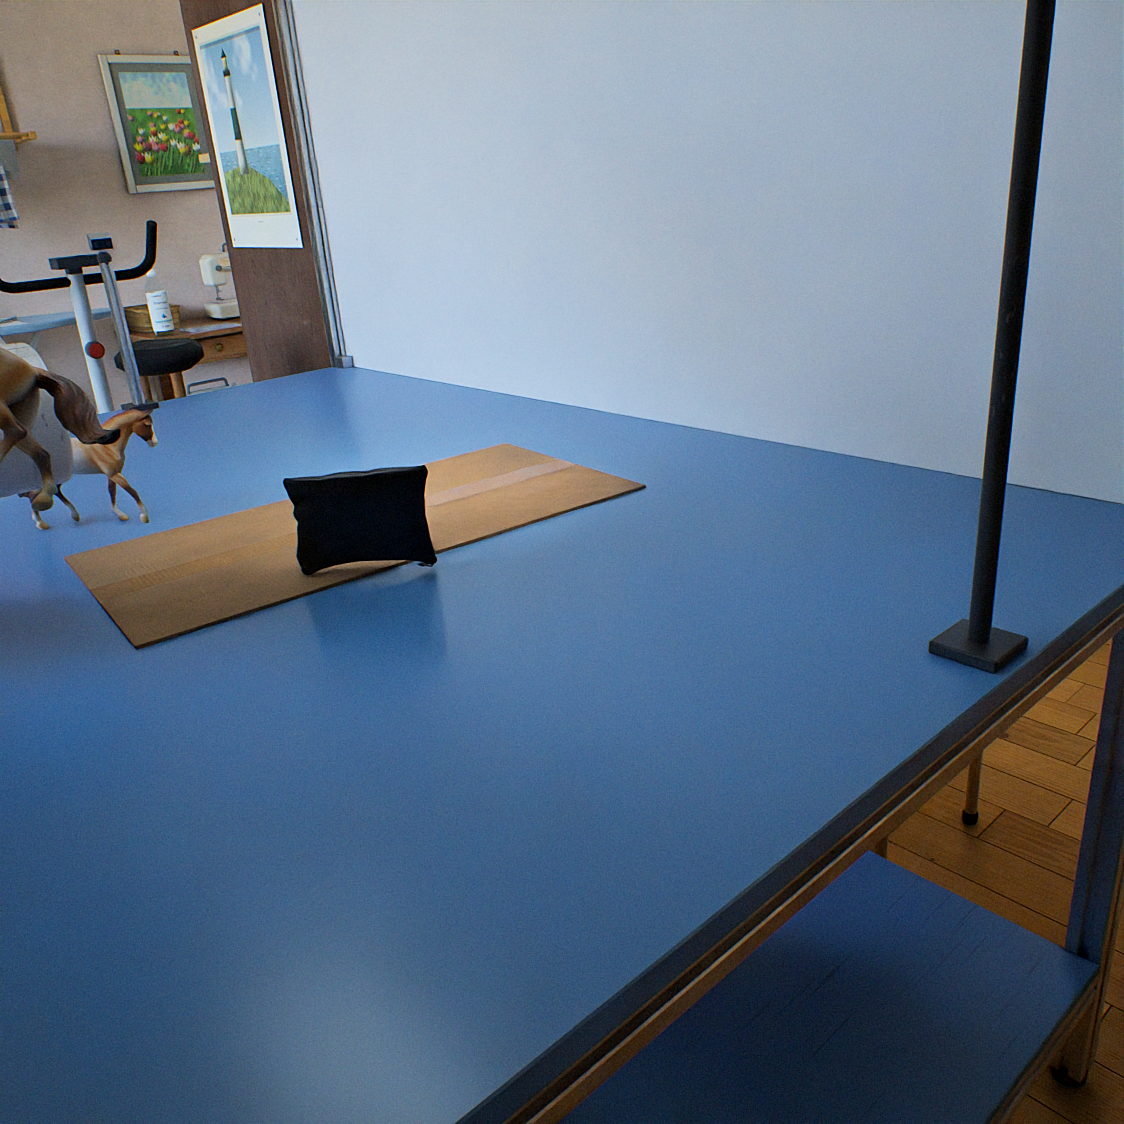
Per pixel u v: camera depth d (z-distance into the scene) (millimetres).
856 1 1186
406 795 696
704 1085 1150
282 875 625
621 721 768
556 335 1781
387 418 1821
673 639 894
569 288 1718
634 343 1640
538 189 1700
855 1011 1233
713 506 1227
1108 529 1063
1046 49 652
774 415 1467
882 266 1265
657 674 835
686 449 1479
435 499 1324
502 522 1216
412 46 1838
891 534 1096
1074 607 895
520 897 590
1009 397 741
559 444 1559
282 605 1033
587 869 609
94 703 859
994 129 1112
